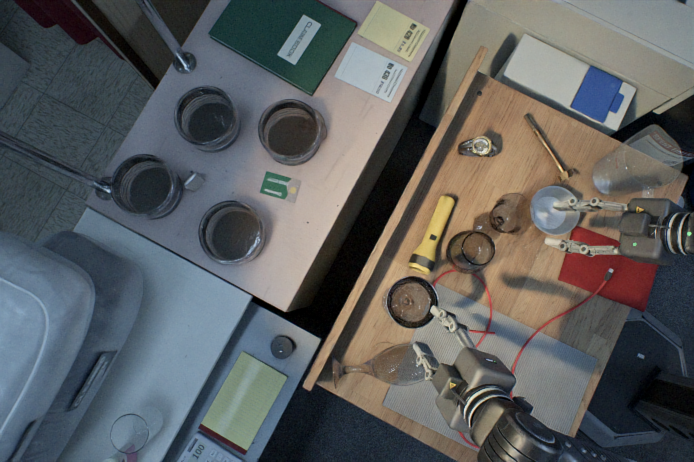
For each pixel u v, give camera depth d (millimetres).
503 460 527
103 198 1140
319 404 1914
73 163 2035
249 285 1123
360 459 1888
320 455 1888
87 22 1493
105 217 1141
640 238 756
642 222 740
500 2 1163
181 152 1164
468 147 1083
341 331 975
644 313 1755
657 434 1670
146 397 1086
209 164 1161
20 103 2068
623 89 1197
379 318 1077
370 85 1192
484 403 595
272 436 1895
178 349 1101
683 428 1431
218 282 1123
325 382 1056
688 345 1964
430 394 1051
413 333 1073
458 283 1090
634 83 1192
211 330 1108
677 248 723
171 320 1110
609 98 1189
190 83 1189
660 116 1614
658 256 734
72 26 1637
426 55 1258
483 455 549
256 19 1191
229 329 1108
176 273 1124
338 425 1904
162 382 1090
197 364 1097
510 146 1135
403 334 1073
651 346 1707
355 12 1220
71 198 2015
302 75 1173
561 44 1196
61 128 2056
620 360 1699
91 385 971
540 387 1056
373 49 1207
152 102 1181
